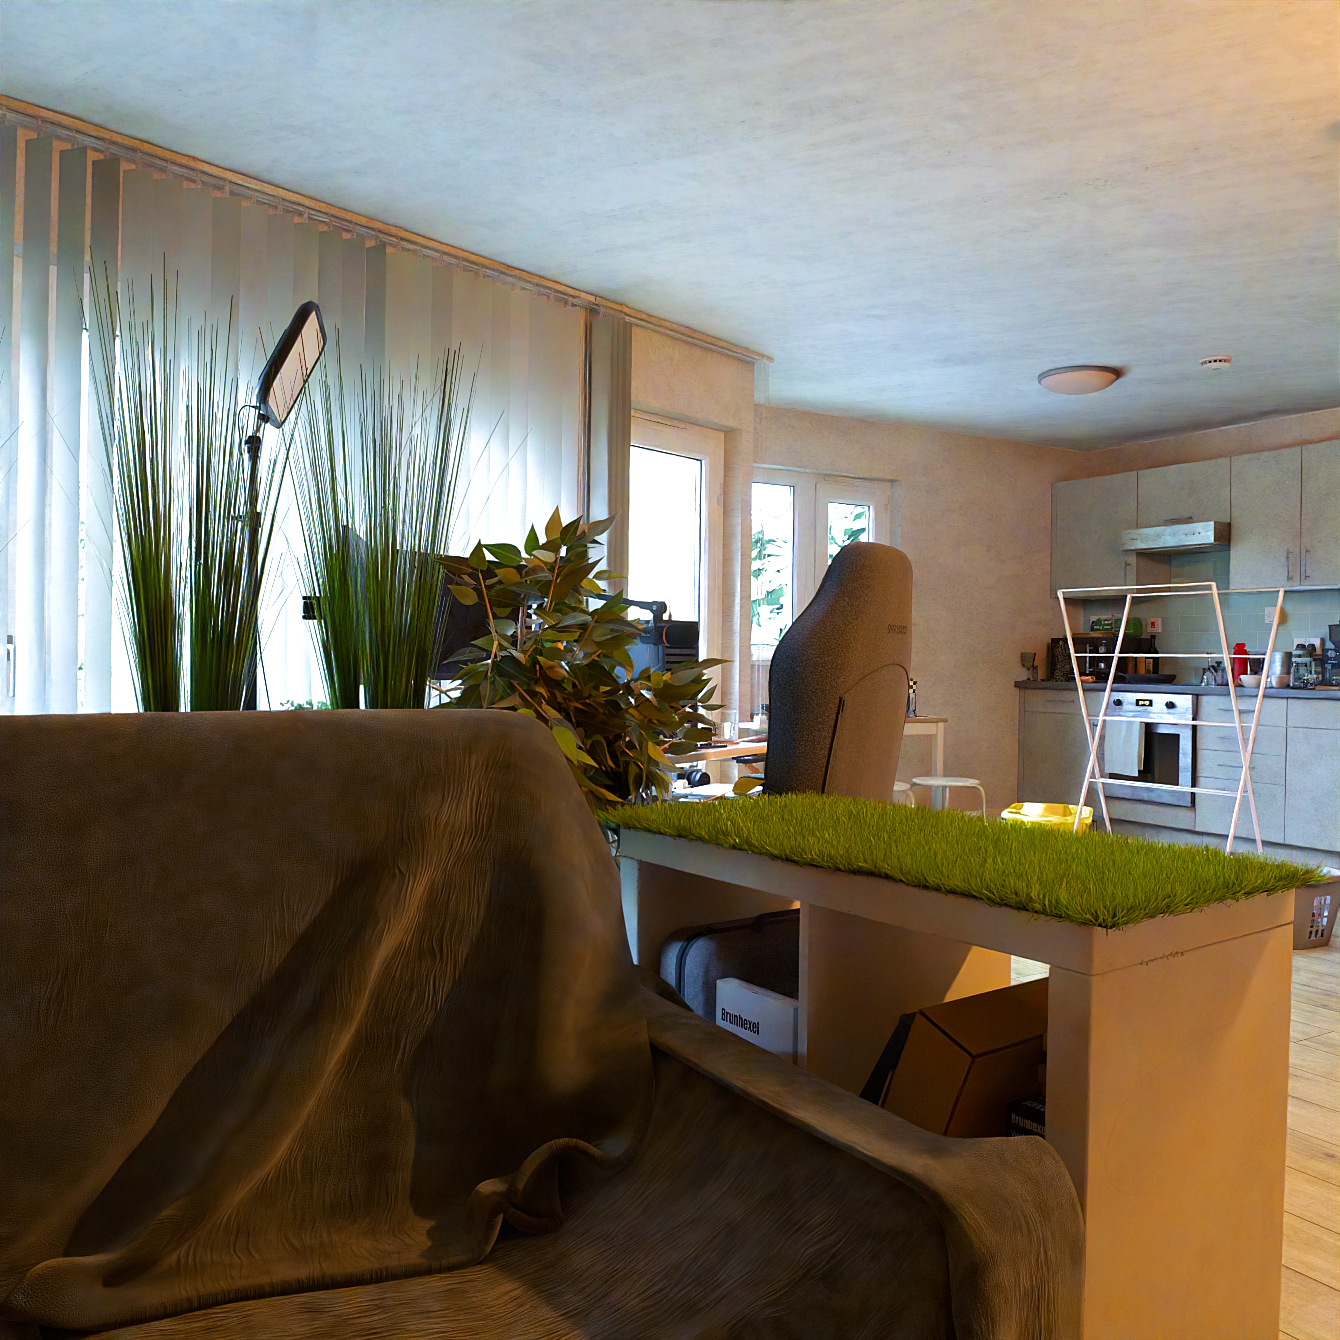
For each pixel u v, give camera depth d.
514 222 3.633
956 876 1.228
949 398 6.004
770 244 3.802
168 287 3.126
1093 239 3.700
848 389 5.840
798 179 3.277
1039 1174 0.949
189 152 3.126
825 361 5.296
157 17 2.447
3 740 1.117
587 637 1.712
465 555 3.902
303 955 1.194
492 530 4.036
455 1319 0.992
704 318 4.649
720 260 3.963
